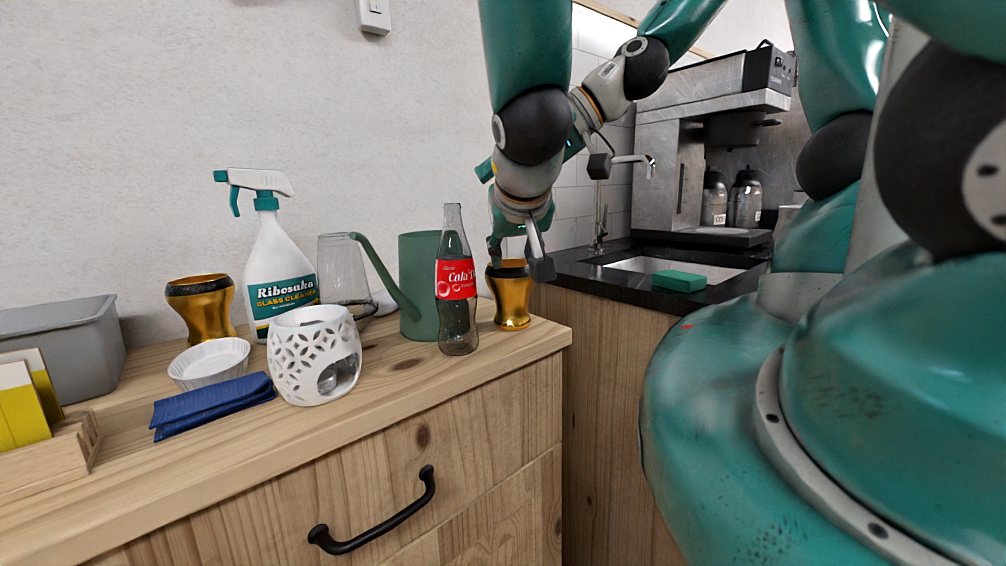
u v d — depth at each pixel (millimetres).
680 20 427
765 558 162
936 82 108
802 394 172
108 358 437
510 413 543
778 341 340
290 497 360
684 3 425
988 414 109
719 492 192
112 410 407
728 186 1572
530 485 601
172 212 584
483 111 920
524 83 284
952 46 98
